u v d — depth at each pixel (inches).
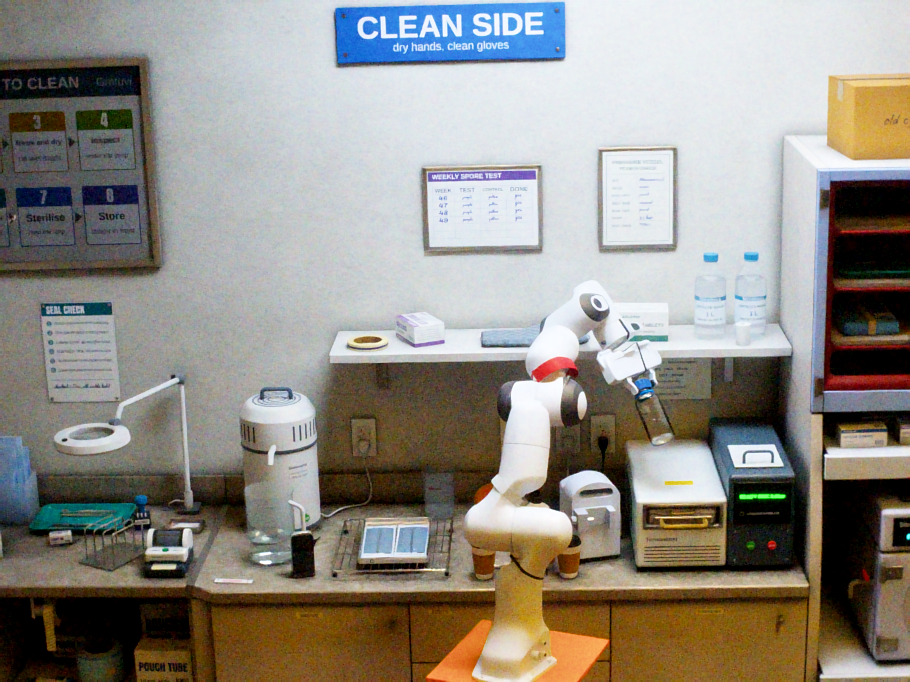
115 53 179.83
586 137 180.21
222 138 181.90
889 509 165.54
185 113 181.31
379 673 171.52
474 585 168.59
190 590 170.63
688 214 182.03
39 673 187.32
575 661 155.24
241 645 171.32
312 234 184.40
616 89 178.67
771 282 183.69
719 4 175.75
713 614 168.18
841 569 187.43
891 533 165.70
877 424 166.96
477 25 176.90
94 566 175.63
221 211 184.12
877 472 164.26
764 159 180.03
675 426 188.68
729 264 183.34
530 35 176.95
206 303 187.06
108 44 179.60
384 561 171.53
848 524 183.01
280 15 178.01
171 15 178.47
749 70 177.50
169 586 170.73
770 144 179.56
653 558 169.70
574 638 159.97
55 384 190.36
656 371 186.84
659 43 177.14
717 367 186.59
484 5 176.29
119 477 192.37
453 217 182.77
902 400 163.98
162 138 182.17
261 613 170.23
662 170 180.39
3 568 175.89
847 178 158.24
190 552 175.57
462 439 190.16
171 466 192.56
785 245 179.18
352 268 185.26
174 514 190.02
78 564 176.52
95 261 185.55
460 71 178.85
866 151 162.24
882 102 161.00
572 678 151.93
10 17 179.21
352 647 170.84
